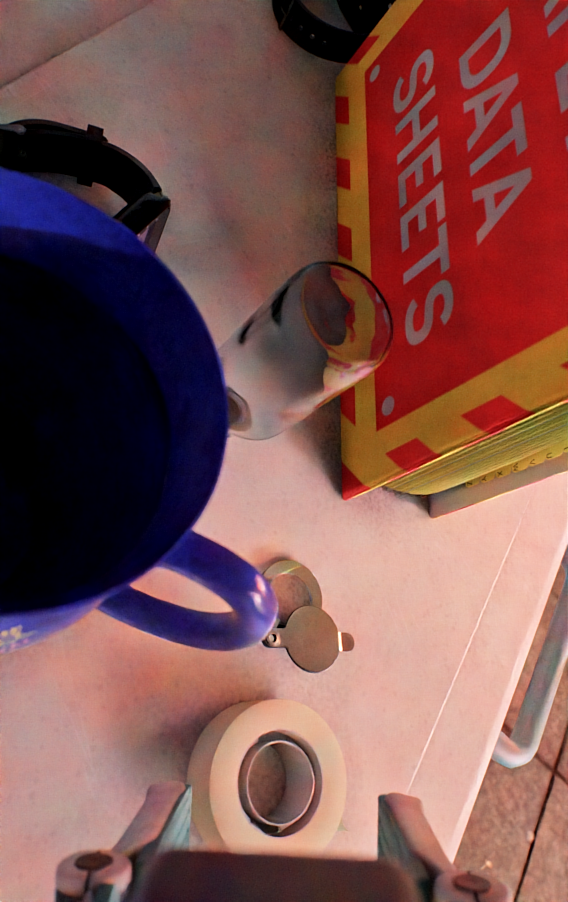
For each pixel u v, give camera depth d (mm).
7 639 164
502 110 282
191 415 177
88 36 344
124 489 228
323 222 380
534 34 274
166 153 342
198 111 361
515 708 1286
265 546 301
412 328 305
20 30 325
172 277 171
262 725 255
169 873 80
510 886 1164
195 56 372
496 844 1176
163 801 209
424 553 343
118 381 218
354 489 319
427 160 320
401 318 313
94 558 227
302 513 316
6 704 235
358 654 307
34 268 184
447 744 318
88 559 230
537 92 266
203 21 383
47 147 290
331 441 336
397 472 296
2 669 237
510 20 289
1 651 172
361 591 318
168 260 323
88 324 206
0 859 221
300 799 260
